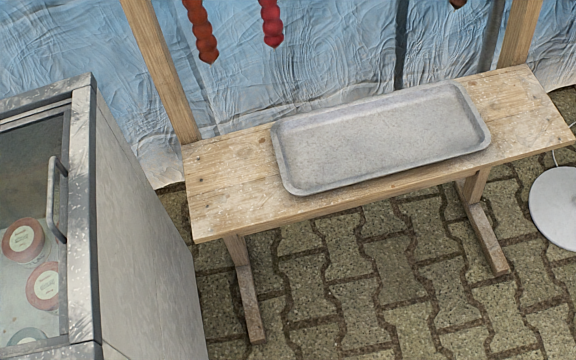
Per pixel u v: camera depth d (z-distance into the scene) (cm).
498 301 149.6
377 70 159.7
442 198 171.5
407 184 98.7
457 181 168.7
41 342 68.8
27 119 93.5
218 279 163.5
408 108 108.5
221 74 145.2
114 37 126.5
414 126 105.7
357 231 168.1
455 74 168.6
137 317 88.9
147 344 90.1
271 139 107.8
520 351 140.7
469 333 145.5
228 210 99.5
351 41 148.3
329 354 147.0
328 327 151.5
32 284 102.3
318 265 162.7
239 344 151.2
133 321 86.1
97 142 91.0
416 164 97.9
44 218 119.4
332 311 154.0
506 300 149.5
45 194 112.8
